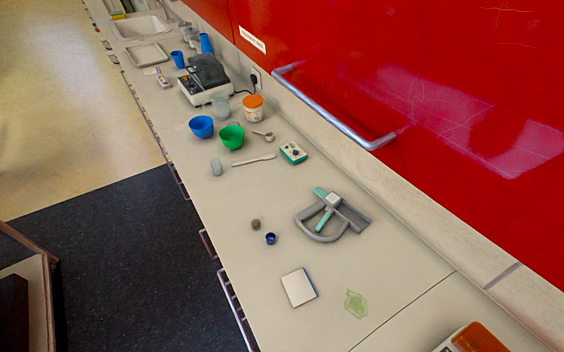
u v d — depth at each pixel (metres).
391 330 0.668
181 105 1.389
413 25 0.236
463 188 0.257
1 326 1.378
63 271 1.808
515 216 0.231
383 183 0.861
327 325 0.678
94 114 2.994
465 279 0.741
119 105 3.100
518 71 0.192
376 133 0.320
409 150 0.290
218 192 0.983
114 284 1.724
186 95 1.381
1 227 1.524
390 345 0.649
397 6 0.242
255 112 1.216
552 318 0.611
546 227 0.217
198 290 1.657
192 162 1.100
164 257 1.816
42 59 3.895
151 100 1.430
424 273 0.753
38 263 1.690
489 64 0.203
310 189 0.969
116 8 4.024
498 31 0.192
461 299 0.710
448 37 0.218
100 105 3.110
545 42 0.177
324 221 0.848
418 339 0.656
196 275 1.719
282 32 0.408
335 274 0.758
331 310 0.700
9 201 2.229
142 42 1.924
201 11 0.684
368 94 0.307
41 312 1.504
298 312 0.700
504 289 0.671
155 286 1.694
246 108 1.213
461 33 0.210
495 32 0.194
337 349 0.647
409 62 0.251
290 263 0.785
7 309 1.427
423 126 0.264
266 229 0.866
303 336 0.666
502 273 0.655
